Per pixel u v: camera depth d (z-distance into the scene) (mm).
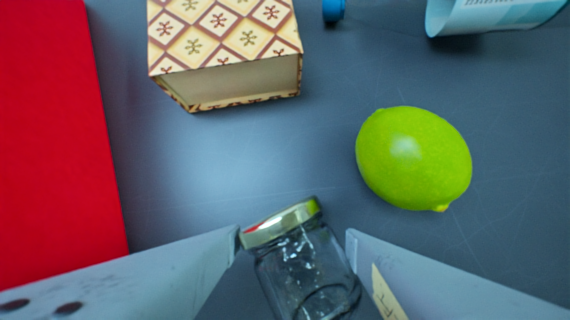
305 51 188
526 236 150
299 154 166
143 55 188
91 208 132
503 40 190
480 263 146
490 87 179
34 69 128
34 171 108
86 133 149
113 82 182
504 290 57
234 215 155
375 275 82
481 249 148
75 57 165
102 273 59
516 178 160
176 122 173
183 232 152
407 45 189
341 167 163
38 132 117
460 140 106
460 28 159
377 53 187
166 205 157
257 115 174
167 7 137
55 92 137
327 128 171
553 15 141
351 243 114
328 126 171
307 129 171
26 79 121
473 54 187
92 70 178
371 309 140
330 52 188
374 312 140
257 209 156
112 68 185
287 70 152
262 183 160
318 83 181
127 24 197
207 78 146
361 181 160
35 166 110
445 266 73
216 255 92
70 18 175
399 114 115
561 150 165
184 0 138
